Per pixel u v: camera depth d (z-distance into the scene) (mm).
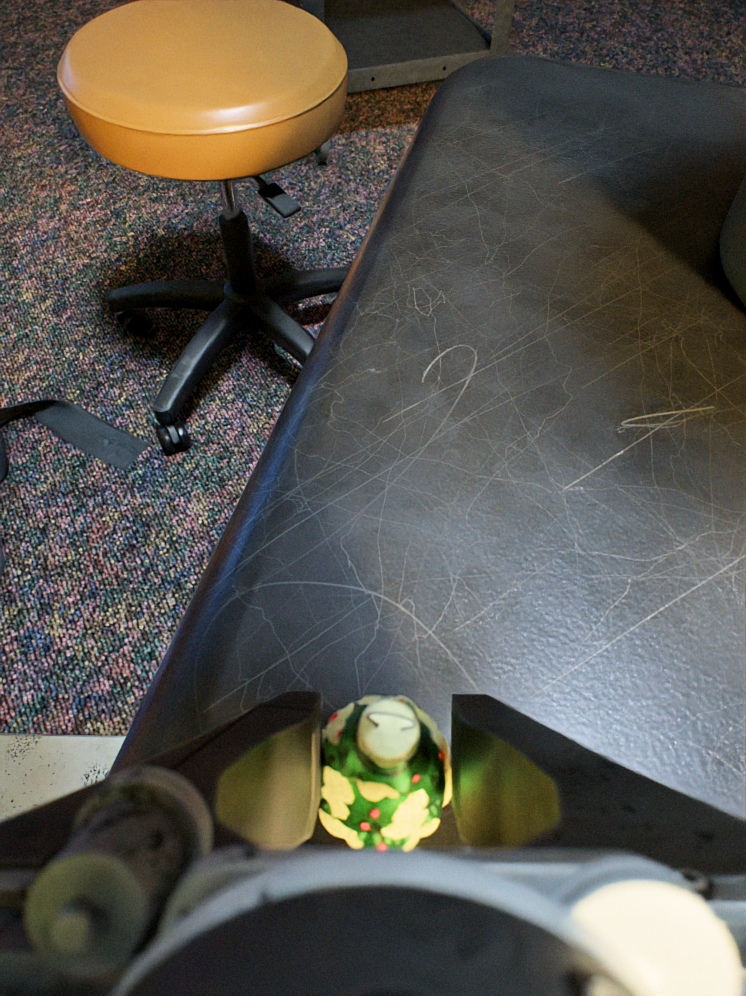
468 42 1726
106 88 791
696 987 54
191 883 59
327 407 253
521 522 222
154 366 1302
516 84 404
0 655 964
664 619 203
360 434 245
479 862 59
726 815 93
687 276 299
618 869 56
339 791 141
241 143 800
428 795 142
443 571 211
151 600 1019
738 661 196
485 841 128
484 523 222
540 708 187
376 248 316
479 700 150
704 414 252
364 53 1675
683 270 301
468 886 50
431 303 287
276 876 53
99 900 62
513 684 191
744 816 172
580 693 189
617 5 2382
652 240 314
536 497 228
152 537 1082
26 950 67
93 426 1208
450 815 171
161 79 800
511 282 294
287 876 52
